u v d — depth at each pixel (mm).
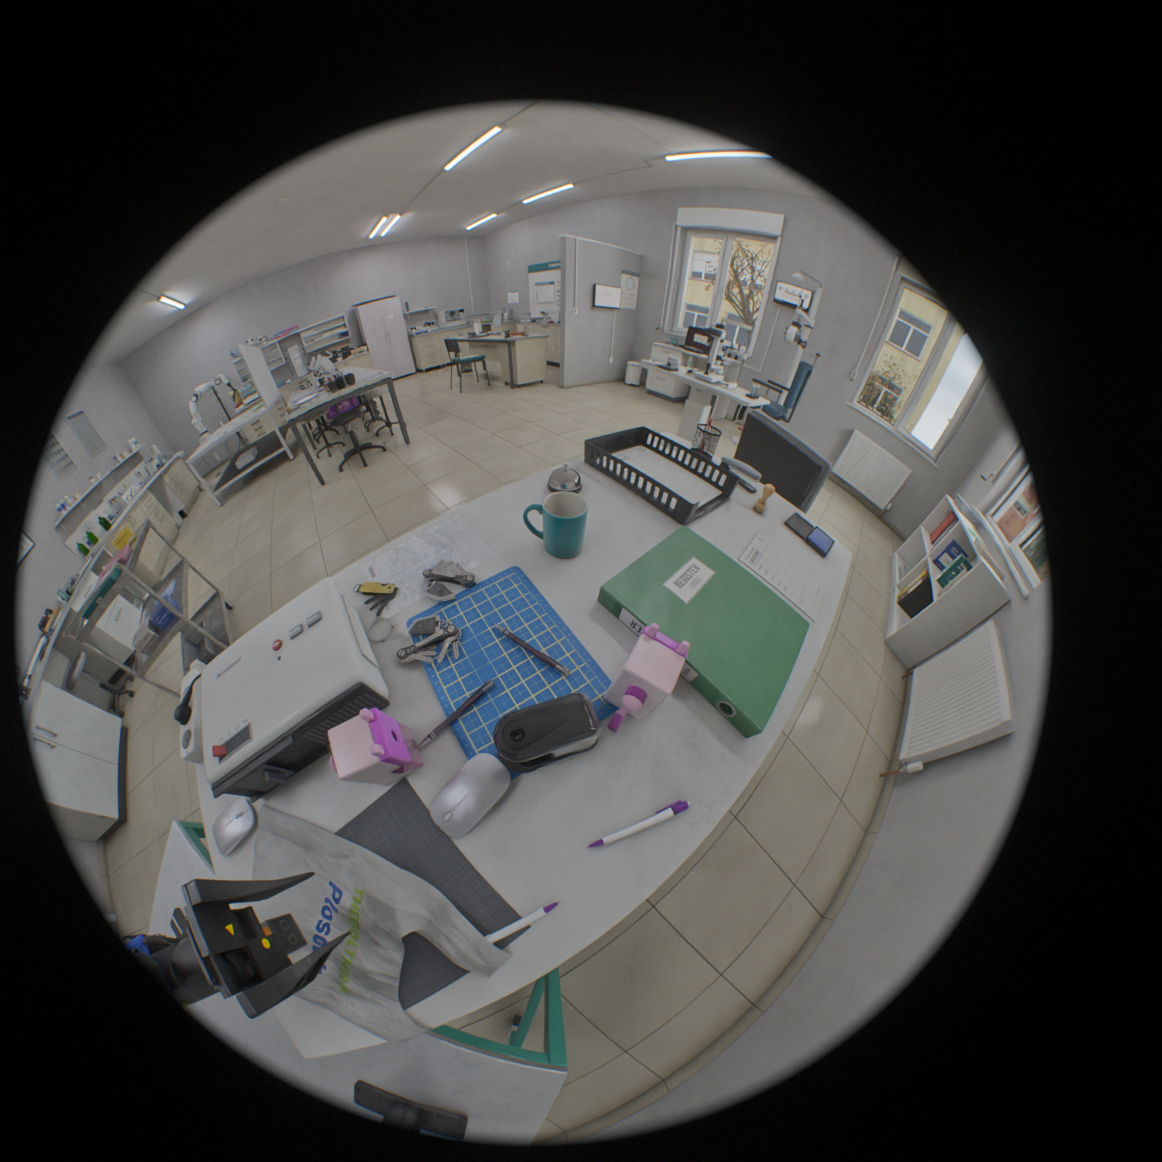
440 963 200
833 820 732
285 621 350
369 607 479
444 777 331
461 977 192
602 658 415
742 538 556
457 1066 137
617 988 529
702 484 654
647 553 477
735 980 465
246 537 1945
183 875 234
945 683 611
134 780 741
